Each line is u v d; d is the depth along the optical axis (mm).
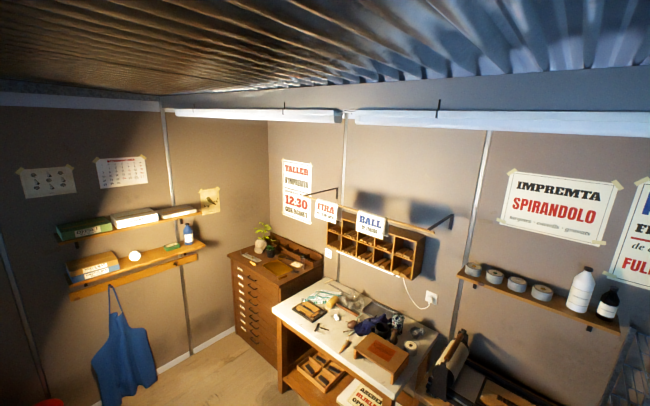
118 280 2201
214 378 2612
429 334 2046
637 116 579
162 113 2206
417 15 444
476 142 1691
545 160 1491
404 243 2125
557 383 1645
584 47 493
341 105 1073
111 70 1072
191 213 2341
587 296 1384
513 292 1568
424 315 2143
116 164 2052
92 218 2015
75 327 2074
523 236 1621
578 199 1431
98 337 2198
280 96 1287
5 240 1718
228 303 3054
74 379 2137
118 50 726
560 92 657
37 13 506
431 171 1904
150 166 2221
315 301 2369
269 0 418
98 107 1912
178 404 2366
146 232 2298
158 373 2624
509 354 1790
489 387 1670
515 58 657
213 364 2758
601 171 1358
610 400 1425
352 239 2266
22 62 1003
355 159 2298
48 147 1774
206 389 2504
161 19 516
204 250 2714
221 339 3070
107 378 2238
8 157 1658
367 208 2309
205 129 2481
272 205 3162
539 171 1517
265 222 3204
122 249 2196
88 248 2034
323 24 504
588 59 557
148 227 2302
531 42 480
